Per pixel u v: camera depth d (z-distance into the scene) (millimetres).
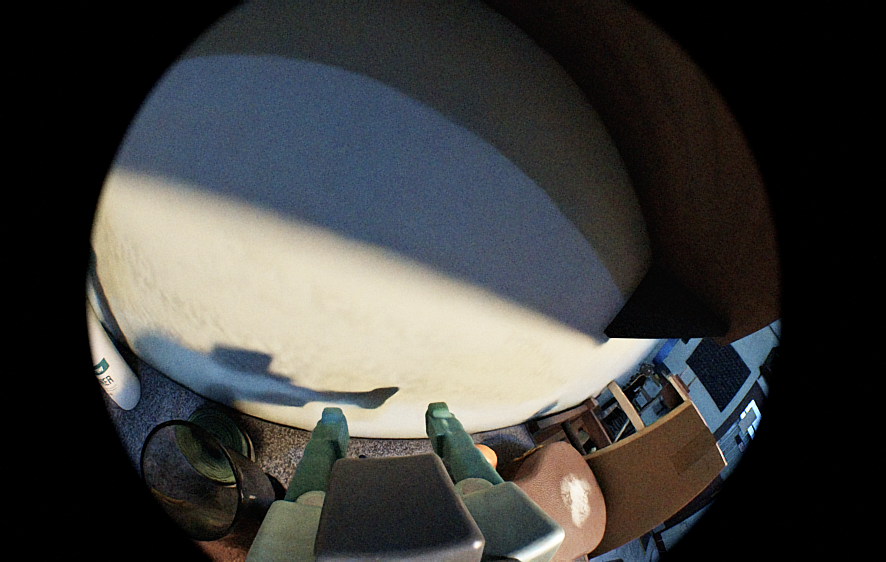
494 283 131
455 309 136
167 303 69
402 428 248
